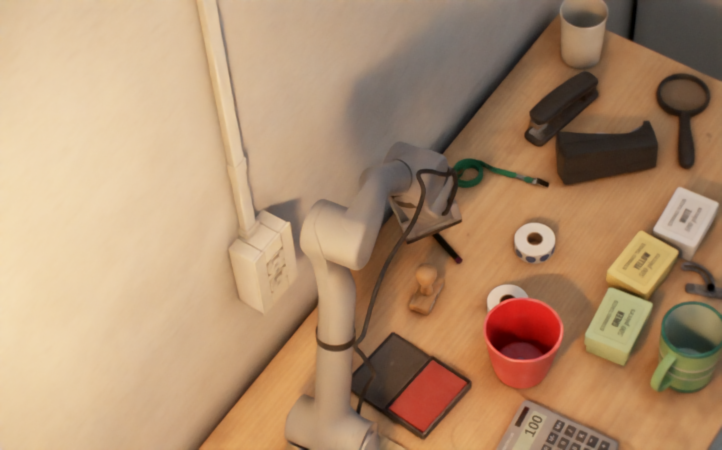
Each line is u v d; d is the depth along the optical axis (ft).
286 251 6.941
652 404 7.357
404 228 7.390
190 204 6.347
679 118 8.297
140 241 6.141
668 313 7.220
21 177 5.282
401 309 7.736
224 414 7.528
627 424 7.303
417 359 7.556
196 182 6.309
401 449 7.248
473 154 8.269
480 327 7.653
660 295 7.705
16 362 5.762
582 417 7.338
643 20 10.025
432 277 7.566
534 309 7.386
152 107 5.785
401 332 7.660
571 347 7.561
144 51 5.575
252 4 6.060
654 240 7.721
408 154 6.688
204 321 6.914
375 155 7.674
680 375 7.242
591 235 7.933
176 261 6.458
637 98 8.433
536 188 8.120
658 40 10.074
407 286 7.812
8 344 5.664
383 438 7.286
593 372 7.475
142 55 5.576
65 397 6.179
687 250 7.728
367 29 6.992
